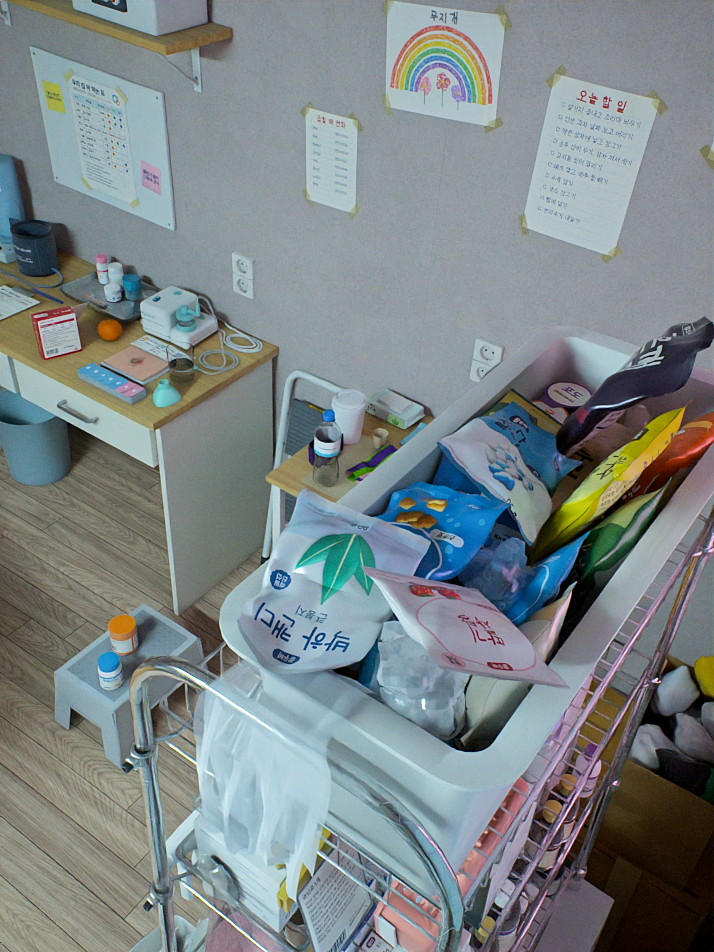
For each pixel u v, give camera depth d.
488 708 0.574
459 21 1.861
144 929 2.096
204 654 2.691
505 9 1.800
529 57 1.816
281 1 2.078
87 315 2.694
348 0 1.982
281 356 2.645
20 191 2.975
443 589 0.602
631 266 1.898
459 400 0.832
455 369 2.293
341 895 0.857
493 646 0.558
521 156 1.920
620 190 1.834
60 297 2.763
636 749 1.735
